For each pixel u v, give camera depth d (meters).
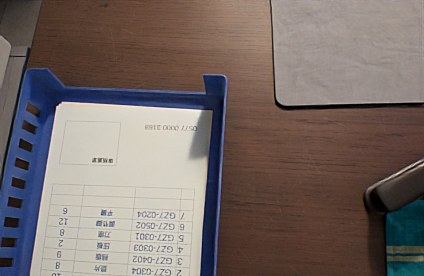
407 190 0.419
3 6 1.475
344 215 0.464
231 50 0.534
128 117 0.510
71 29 0.561
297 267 0.452
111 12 0.564
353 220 0.462
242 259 0.458
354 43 0.520
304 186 0.476
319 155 0.486
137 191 0.482
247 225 0.468
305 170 0.482
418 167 0.422
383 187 0.428
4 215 0.439
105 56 0.545
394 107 0.496
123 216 0.475
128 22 0.557
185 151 0.492
